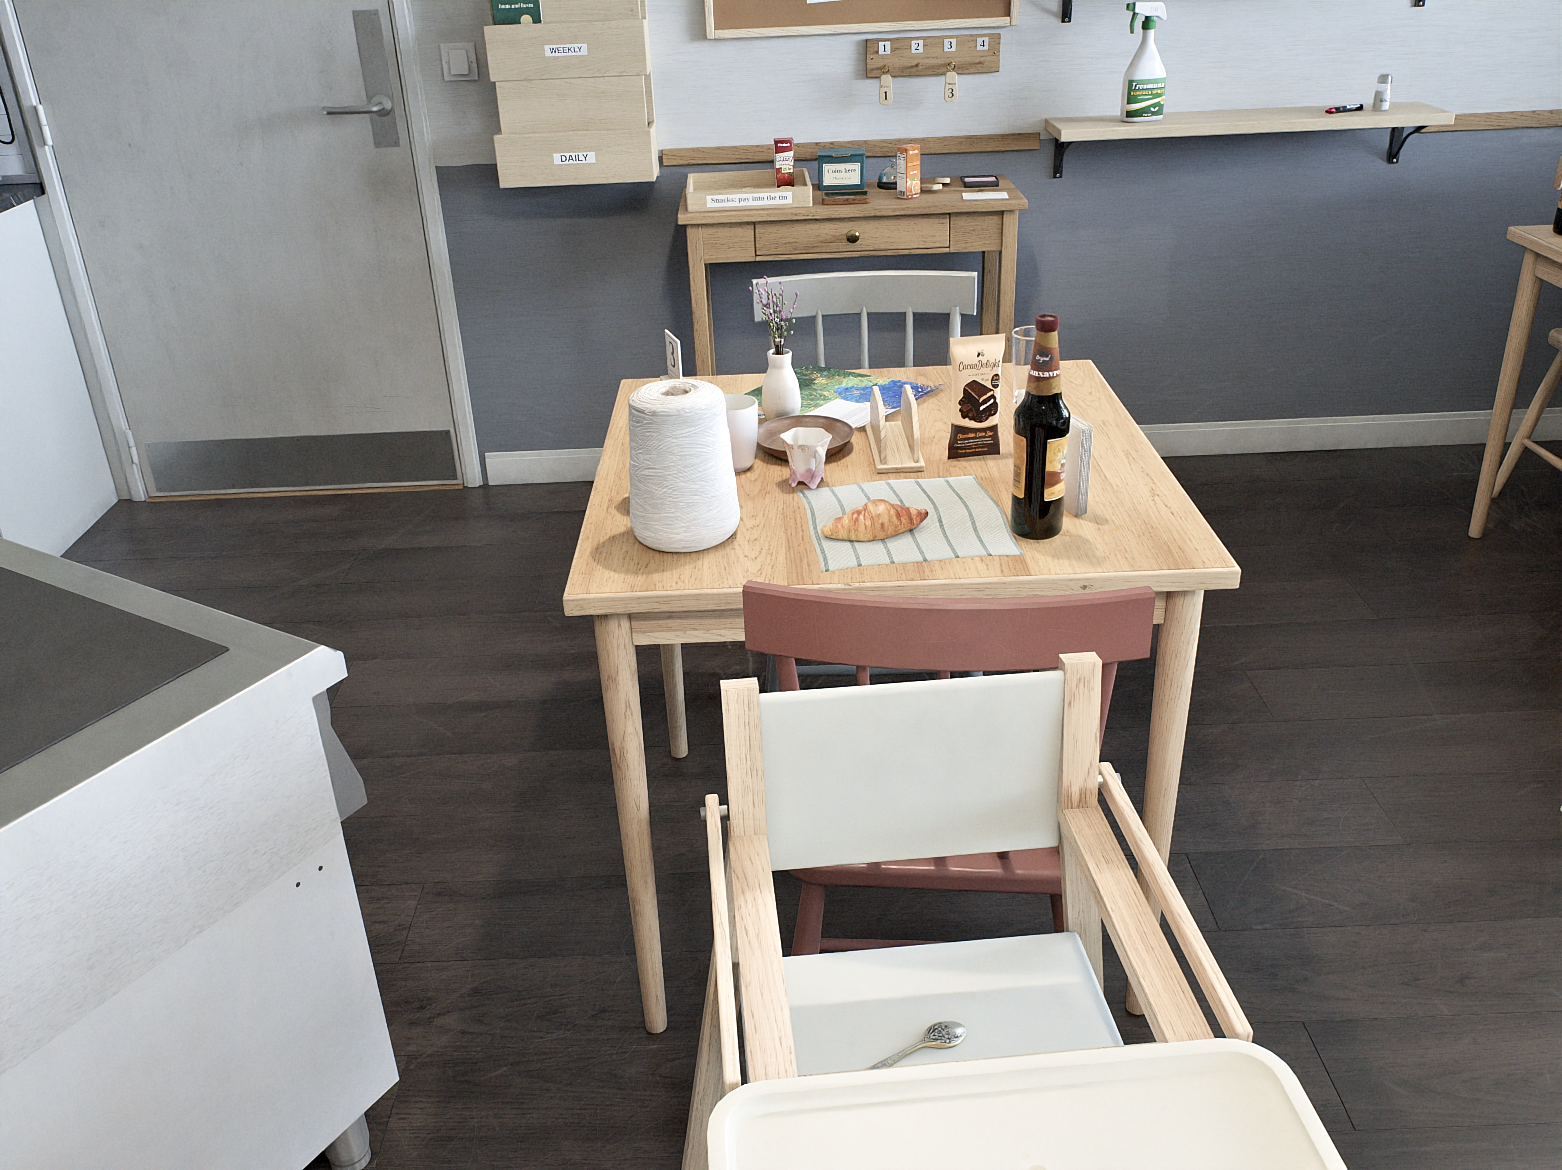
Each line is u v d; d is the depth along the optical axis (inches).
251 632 61.85
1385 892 85.49
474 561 133.79
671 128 134.28
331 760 61.08
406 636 120.64
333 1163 69.22
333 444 148.60
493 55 126.54
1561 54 132.04
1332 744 100.06
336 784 61.66
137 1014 54.91
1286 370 146.48
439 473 150.31
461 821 96.02
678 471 64.03
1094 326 144.00
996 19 129.29
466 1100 73.64
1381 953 80.72
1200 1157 34.47
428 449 149.00
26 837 49.03
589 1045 76.81
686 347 144.56
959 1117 35.89
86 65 130.55
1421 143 135.74
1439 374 146.89
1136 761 99.16
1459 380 147.23
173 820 54.40
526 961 83.11
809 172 136.37
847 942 73.30
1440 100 133.88
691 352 144.82
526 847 93.08
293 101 132.27
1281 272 141.57
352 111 130.06
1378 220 139.21
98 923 52.42
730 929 50.47
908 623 52.00
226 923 57.87
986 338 72.76
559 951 83.76
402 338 143.28
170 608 64.32
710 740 103.88
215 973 57.94
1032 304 142.84
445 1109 73.15
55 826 49.94
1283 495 139.95
